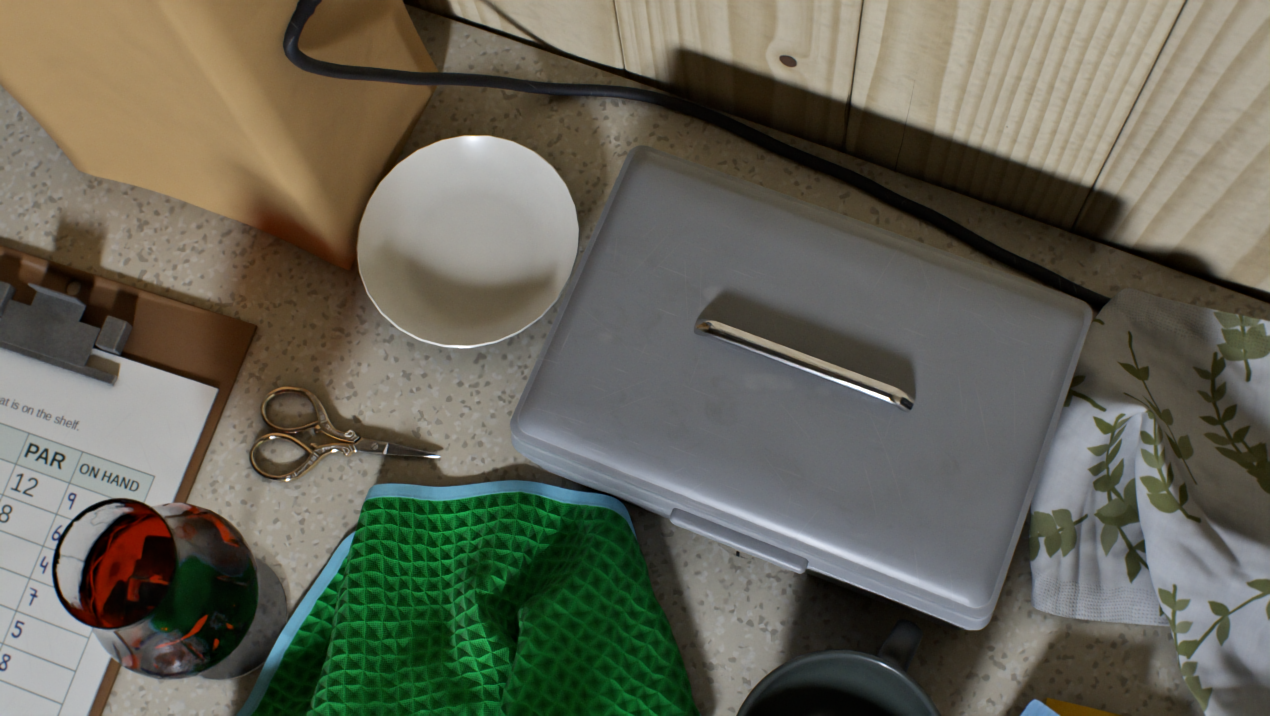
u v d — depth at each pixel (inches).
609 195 29.98
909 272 28.87
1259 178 27.61
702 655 30.19
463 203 33.30
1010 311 28.52
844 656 27.58
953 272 28.83
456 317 32.45
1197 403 30.91
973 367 28.24
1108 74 26.53
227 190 32.58
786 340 28.62
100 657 30.70
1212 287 31.81
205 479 31.90
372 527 30.58
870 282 28.86
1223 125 26.51
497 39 34.61
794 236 29.23
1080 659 29.70
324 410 32.03
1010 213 32.58
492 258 32.87
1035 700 28.74
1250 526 29.20
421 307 32.52
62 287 33.31
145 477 31.79
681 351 28.68
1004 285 28.73
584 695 28.78
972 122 30.07
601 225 29.75
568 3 32.22
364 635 29.53
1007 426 27.87
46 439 32.19
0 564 31.42
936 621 29.26
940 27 27.34
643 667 29.32
